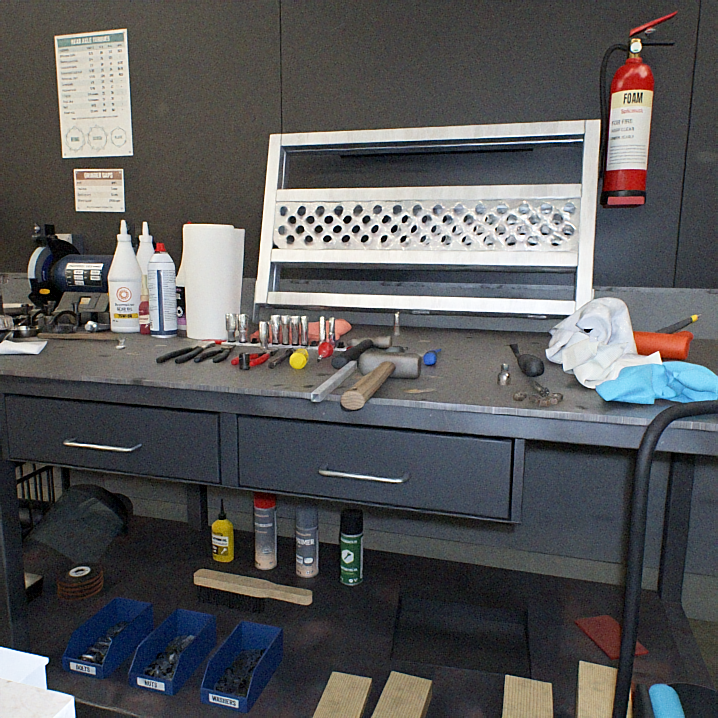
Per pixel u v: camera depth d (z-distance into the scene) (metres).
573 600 1.659
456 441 0.965
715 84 1.685
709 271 1.760
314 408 1.026
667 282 1.794
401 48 1.897
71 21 2.194
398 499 1.007
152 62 2.132
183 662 1.319
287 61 2.002
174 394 1.097
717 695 1.083
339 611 1.598
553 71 1.790
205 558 1.865
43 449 1.196
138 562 1.838
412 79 1.903
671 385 0.898
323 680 1.341
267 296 1.828
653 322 1.821
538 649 1.453
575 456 1.944
